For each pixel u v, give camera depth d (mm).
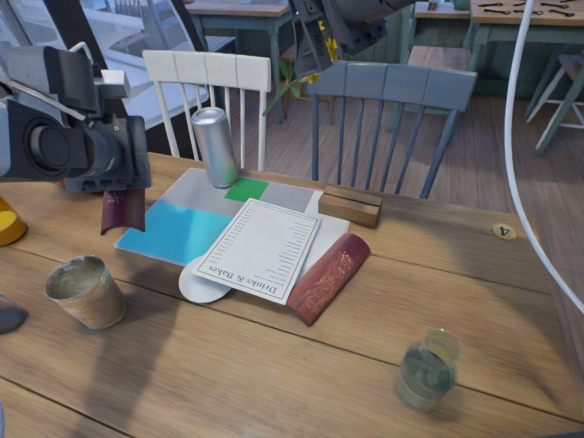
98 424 377
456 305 467
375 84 851
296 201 645
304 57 406
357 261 514
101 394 400
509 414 366
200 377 410
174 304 489
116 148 402
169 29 3220
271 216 592
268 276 483
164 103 1079
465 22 2409
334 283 481
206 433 365
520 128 2274
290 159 2120
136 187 455
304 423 368
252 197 660
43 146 258
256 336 446
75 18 1093
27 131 251
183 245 572
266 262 504
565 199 1725
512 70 210
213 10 2014
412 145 906
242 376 408
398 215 607
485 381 392
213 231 594
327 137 2303
